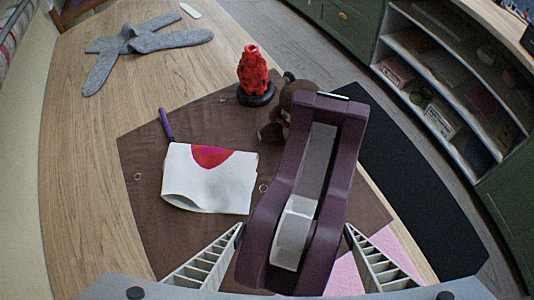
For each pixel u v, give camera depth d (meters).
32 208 0.385
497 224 1.059
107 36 0.689
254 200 0.401
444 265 1.089
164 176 0.384
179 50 0.602
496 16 0.758
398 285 0.098
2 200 0.295
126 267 0.352
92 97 0.547
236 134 0.464
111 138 0.478
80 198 0.414
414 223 1.230
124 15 0.752
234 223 0.384
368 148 1.477
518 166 0.843
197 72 0.554
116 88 0.553
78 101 0.546
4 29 0.188
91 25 0.756
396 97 1.664
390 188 1.343
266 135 0.429
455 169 1.377
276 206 0.189
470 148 1.318
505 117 1.121
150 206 0.403
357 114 0.199
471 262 1.066
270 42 2.025
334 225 0.175
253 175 0.410
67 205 0.407
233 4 2.408
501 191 0.998
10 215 0.305
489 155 1.282
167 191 0.363
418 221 1.233
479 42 1.088
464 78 1.259
